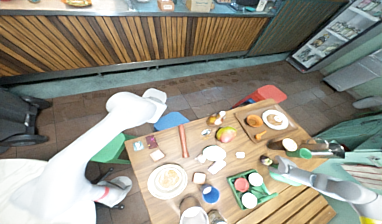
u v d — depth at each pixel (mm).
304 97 2201
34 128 1161
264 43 2187
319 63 2257
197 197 579
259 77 2277
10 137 972
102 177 1089
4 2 840
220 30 1608
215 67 2210
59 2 948
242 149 739
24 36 980
